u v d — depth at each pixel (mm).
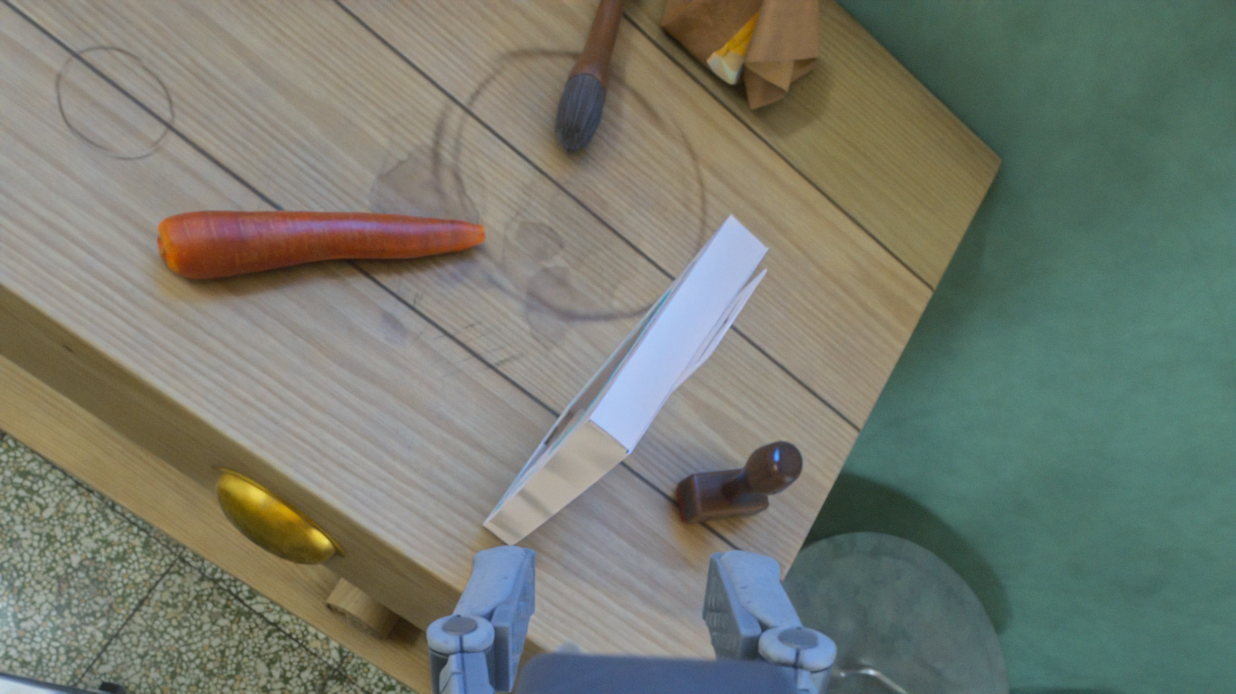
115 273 374
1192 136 462
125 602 1129
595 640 427
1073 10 441
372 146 410
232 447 394
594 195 442
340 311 401
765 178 472
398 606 566
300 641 1190
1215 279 520
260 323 390
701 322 261
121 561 1131
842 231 484
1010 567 869
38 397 968
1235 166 463
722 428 455
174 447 501
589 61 417
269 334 391
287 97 400
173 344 379
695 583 444
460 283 418
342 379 399
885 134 497
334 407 397
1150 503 700
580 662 60
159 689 1134
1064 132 493
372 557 483
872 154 493
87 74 376
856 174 489
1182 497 678
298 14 404
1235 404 585
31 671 1093
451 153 421
